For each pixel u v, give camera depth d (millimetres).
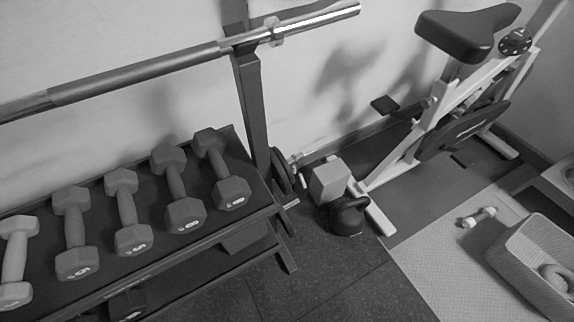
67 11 474
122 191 567
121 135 722
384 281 1041
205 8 587
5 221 516
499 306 988
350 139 1435
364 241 1137
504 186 1290
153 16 548
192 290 788
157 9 542
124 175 573
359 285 1034
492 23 602
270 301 1005
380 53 1022
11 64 490
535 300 962
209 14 600
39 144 628
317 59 878
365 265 1078
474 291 1020
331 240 1141
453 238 1145
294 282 1043
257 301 1005
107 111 652
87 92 331
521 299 1001
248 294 1020
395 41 1012
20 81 517
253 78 438
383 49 1013
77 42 516
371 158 1402
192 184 629
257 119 520
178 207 511
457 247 1121
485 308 985
